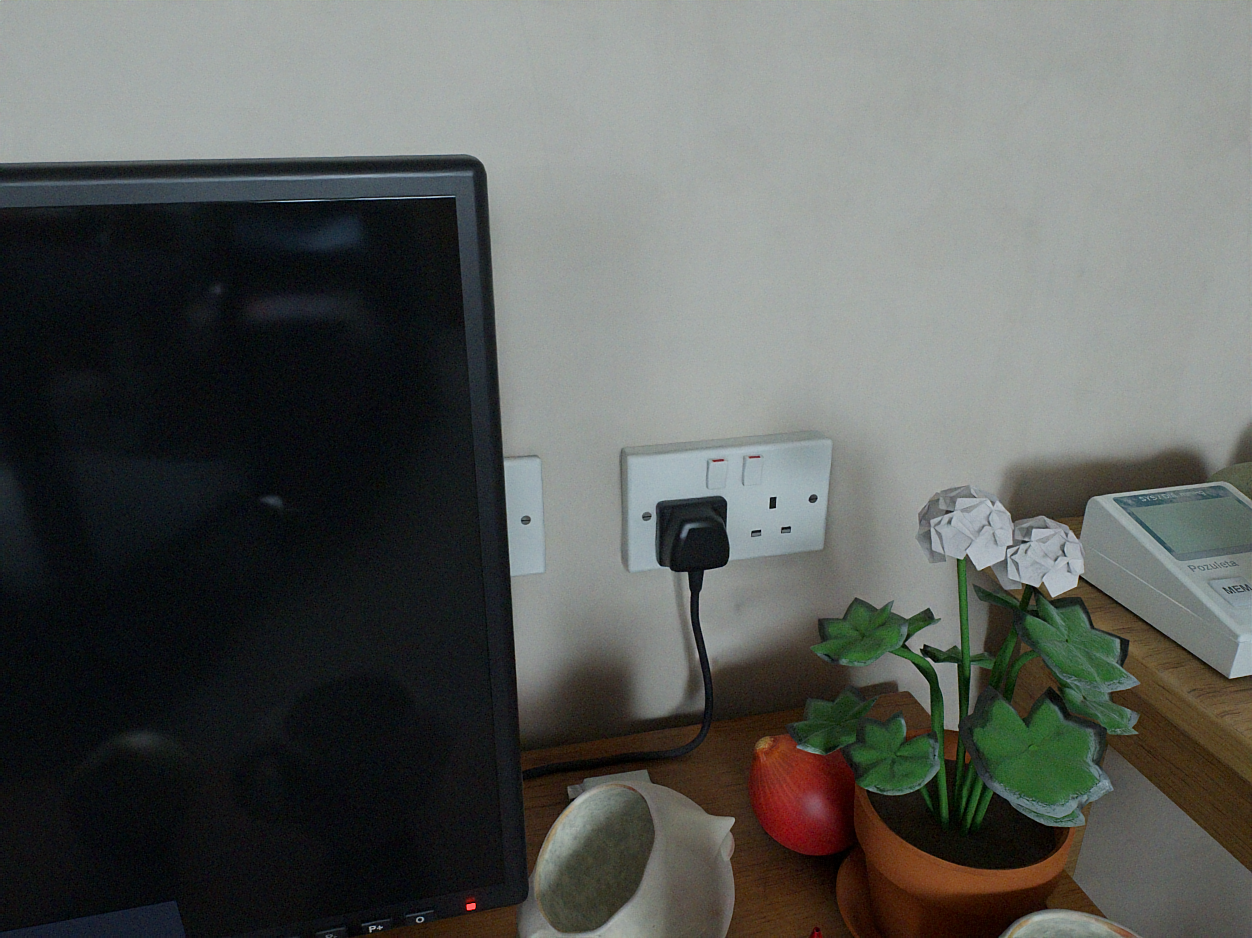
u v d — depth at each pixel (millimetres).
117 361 317
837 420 647
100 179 295
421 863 437
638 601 664
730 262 585
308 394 337
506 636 400
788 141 565
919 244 611
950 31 563
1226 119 630
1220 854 946
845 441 655
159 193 300
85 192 295
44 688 357
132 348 316
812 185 579
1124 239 646
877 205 594
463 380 348
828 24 544
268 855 414
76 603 347
